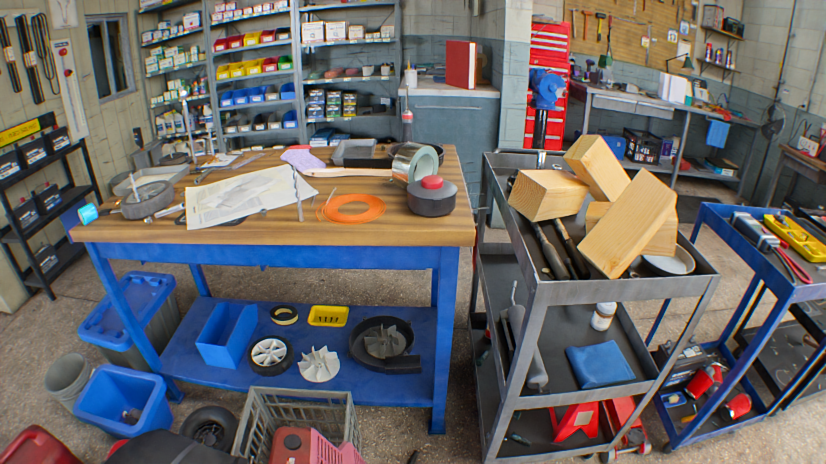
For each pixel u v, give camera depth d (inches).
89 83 84.63
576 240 32.49
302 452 41.20
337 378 47.96
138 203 31.85
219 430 42.12
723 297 70.08
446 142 88.44
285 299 73.64
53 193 68.91
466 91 81.71
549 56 114.20
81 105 82.56
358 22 122.65
